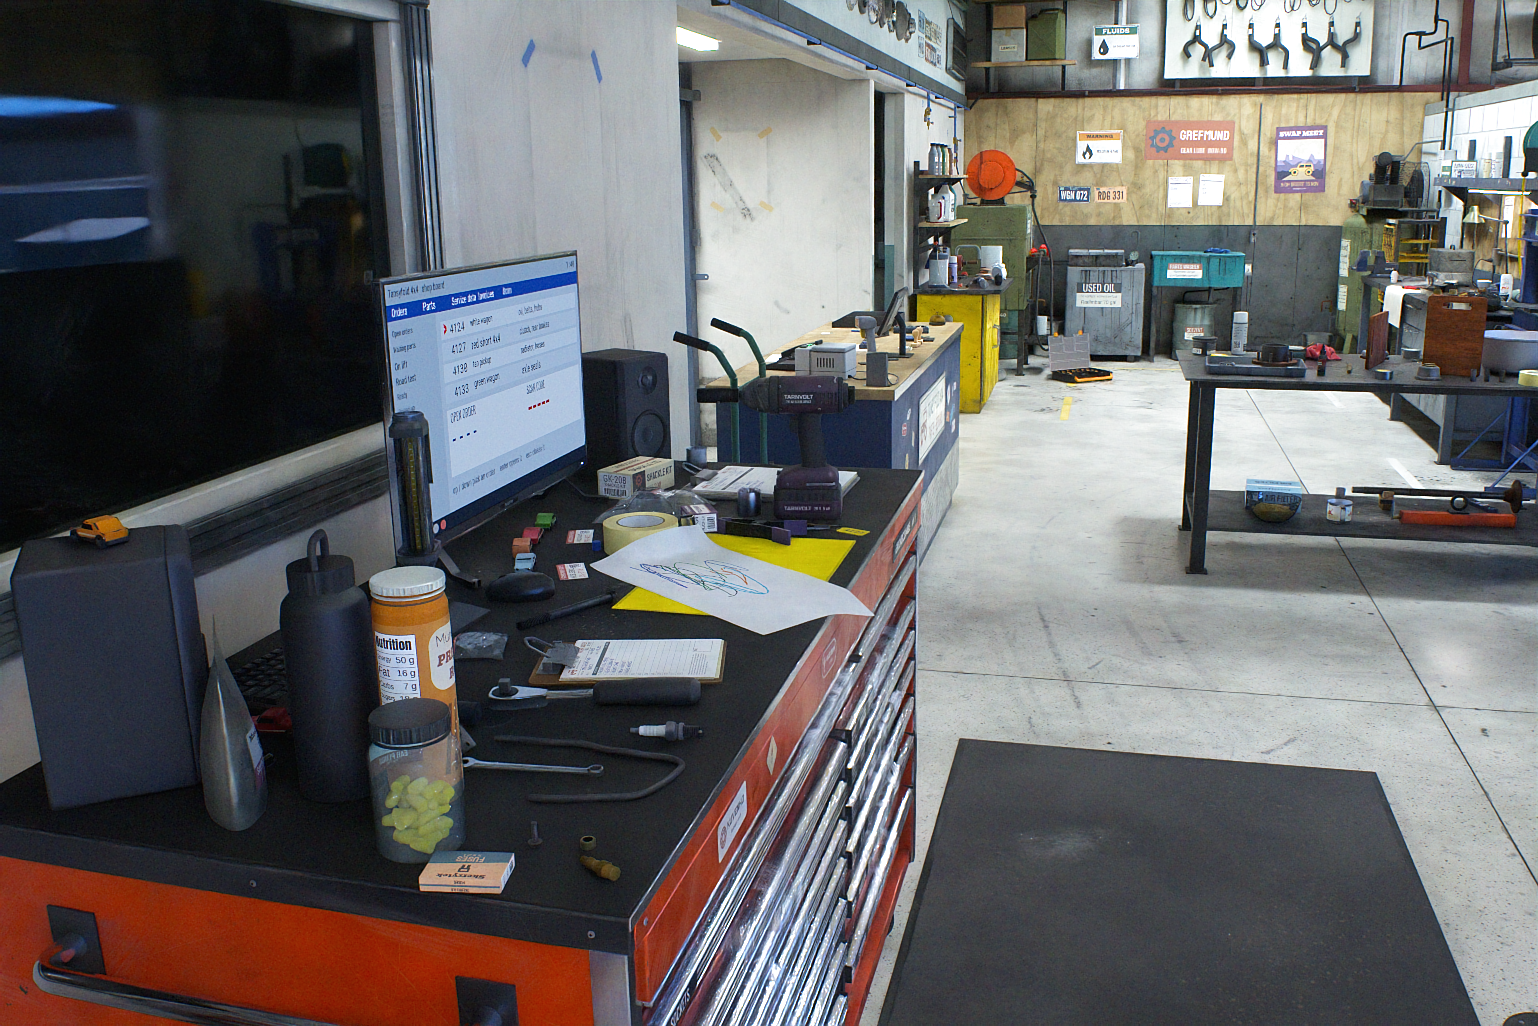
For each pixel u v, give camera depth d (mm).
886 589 2342
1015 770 3731
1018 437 8509
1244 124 11687
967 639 4816
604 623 1839
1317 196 11675
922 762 3808
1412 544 5914
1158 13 11718
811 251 7911
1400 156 10826
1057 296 12487
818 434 2360
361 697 1296
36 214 4913
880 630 2364
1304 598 5194
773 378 2338
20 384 5128
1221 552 5851
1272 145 11669
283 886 1190
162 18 4572
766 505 2488
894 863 2896
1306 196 11699
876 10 7418
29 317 5037
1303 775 3650
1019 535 6193
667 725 1439
